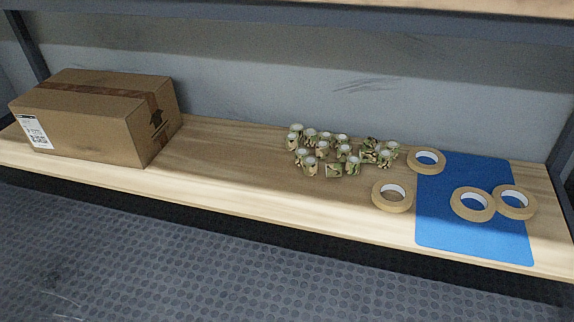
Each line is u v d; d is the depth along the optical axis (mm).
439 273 1157
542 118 1197
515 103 1193
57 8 762
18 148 1427
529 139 1255
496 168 1234
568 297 1071
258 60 1373
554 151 1219
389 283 1137
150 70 1552
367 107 1364
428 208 1104
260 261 1218
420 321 1037
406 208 1100
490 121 1257
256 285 1148
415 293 1106
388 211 1101
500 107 1216
